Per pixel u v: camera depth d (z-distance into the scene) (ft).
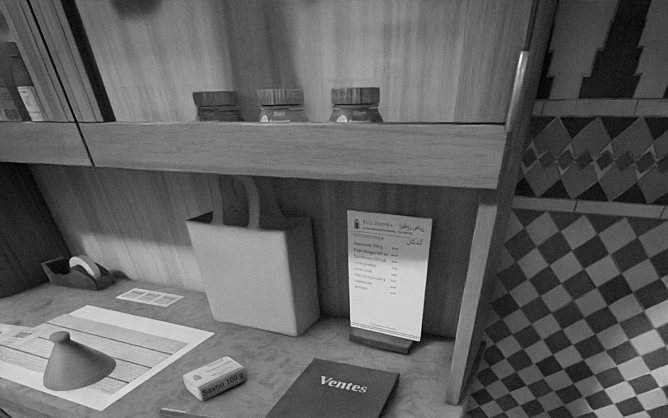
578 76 1.496
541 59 1.384
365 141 1.239
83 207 2.902
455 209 1.909
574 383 2.261
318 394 1.836
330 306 2.560
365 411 1.732
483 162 1.149
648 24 1.352
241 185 2.285
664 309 1.855
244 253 2.138
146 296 2.895
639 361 2.044
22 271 3.003
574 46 1.453
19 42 1.507
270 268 2.132
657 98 1.449
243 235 2.095
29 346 2.330
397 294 2.098
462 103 1.085
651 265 1.770
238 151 1.425
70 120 1.632
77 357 1.979
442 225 1.978
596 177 1.658
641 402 2.173
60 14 1.378
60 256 3.105
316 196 2.146
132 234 2.872
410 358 2.169
